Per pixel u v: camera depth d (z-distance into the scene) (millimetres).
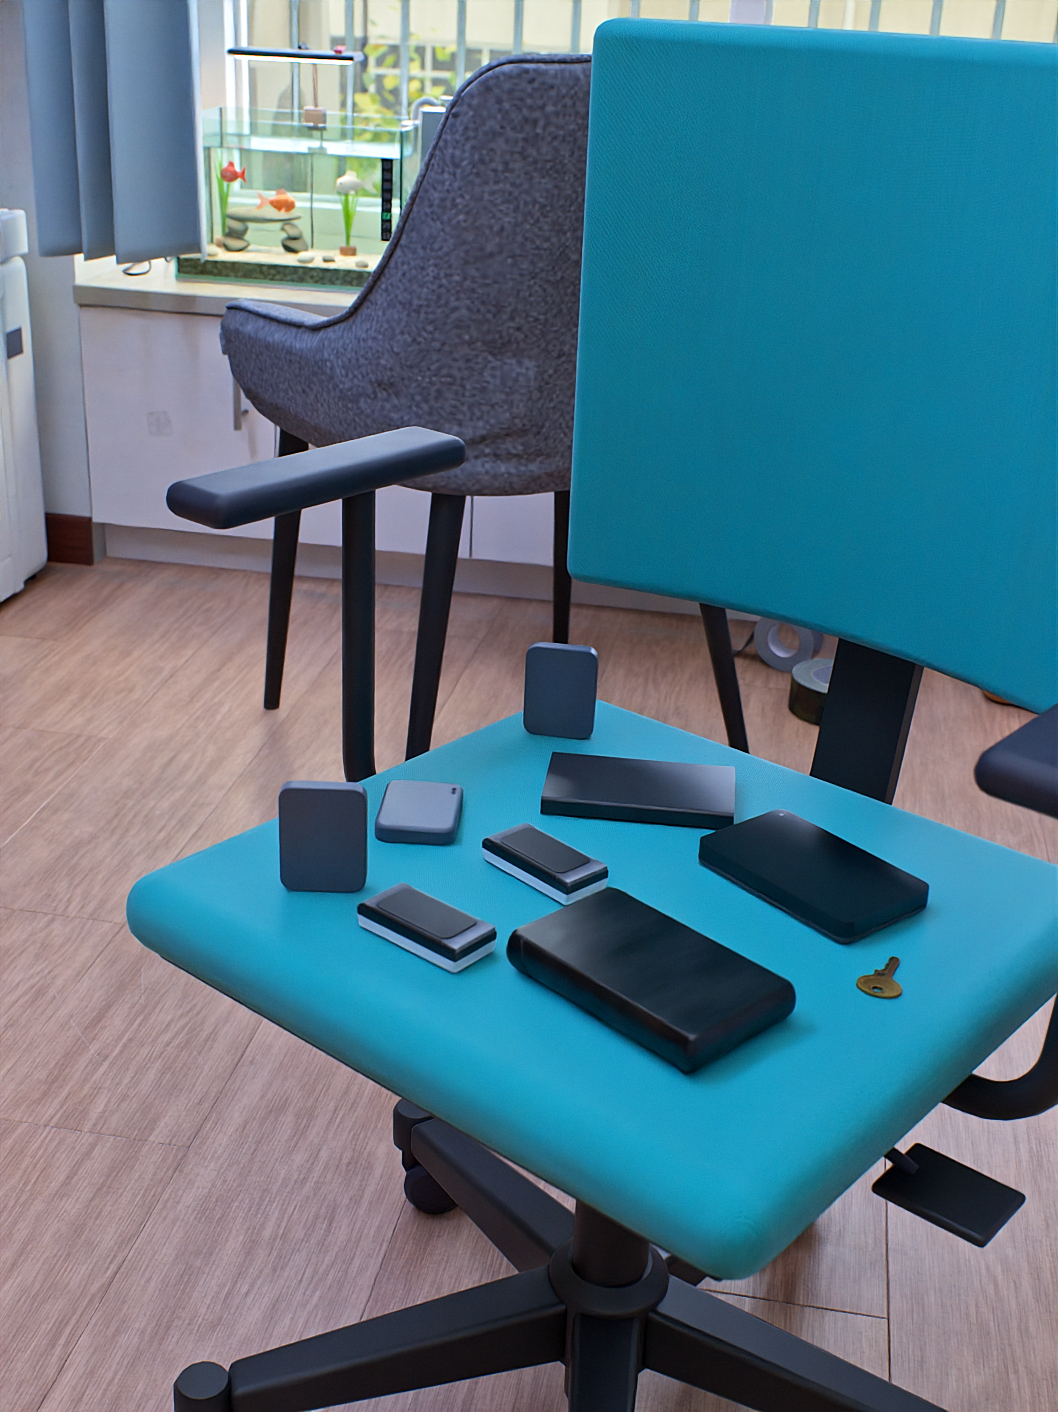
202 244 2429
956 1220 858
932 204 982
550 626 2581
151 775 2059
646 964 867
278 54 2550
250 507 1003
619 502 1158
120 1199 1360
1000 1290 1307
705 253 1074
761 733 2249
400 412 1784
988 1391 1212
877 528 1067
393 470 1088
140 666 2370
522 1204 1200
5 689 2278
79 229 2436
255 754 2125
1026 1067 1578
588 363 1129
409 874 990
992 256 962
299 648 2456
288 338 1904
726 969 866
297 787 940
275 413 2009
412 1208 1365
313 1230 1336
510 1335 1095
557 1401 1187
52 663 2367
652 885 990
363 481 1069
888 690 1159
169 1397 1176
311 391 1886
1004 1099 893
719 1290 1294
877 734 1167
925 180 981
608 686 2374
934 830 1069
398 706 2280
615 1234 1077
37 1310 1246
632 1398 1042
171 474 2663
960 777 2149
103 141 2370
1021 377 966
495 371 1733
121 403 2631
